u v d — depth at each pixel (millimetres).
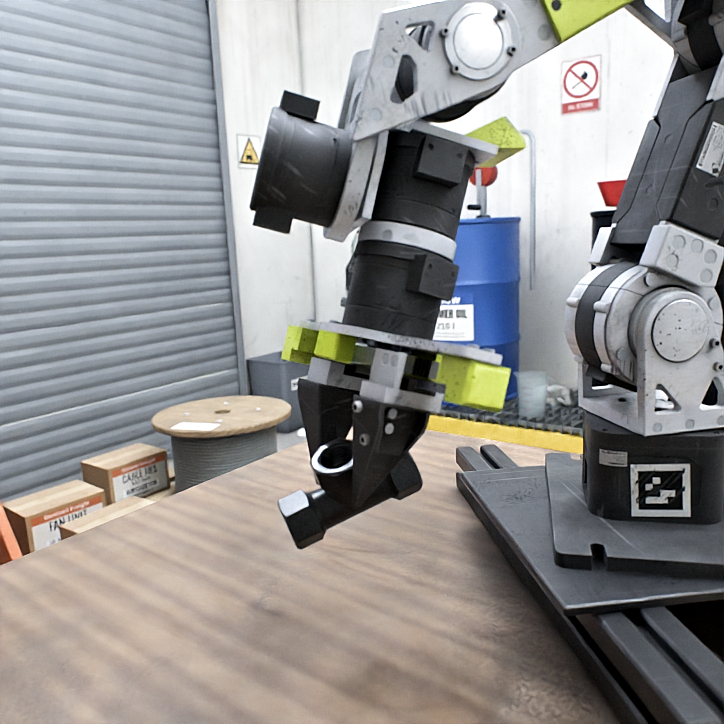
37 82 2787
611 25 3029
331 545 524
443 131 358
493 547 509
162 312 3354
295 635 407
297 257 4221
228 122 3684
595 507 426
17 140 2739
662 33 430
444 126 3612
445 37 331
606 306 394
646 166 422
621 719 322
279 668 376
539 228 3397
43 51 2806
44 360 2877
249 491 646
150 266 3286
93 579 488
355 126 332
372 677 365
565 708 335
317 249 4298
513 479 520
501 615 418
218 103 3508
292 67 4056
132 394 3240
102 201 3059
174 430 2205
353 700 348
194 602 450
